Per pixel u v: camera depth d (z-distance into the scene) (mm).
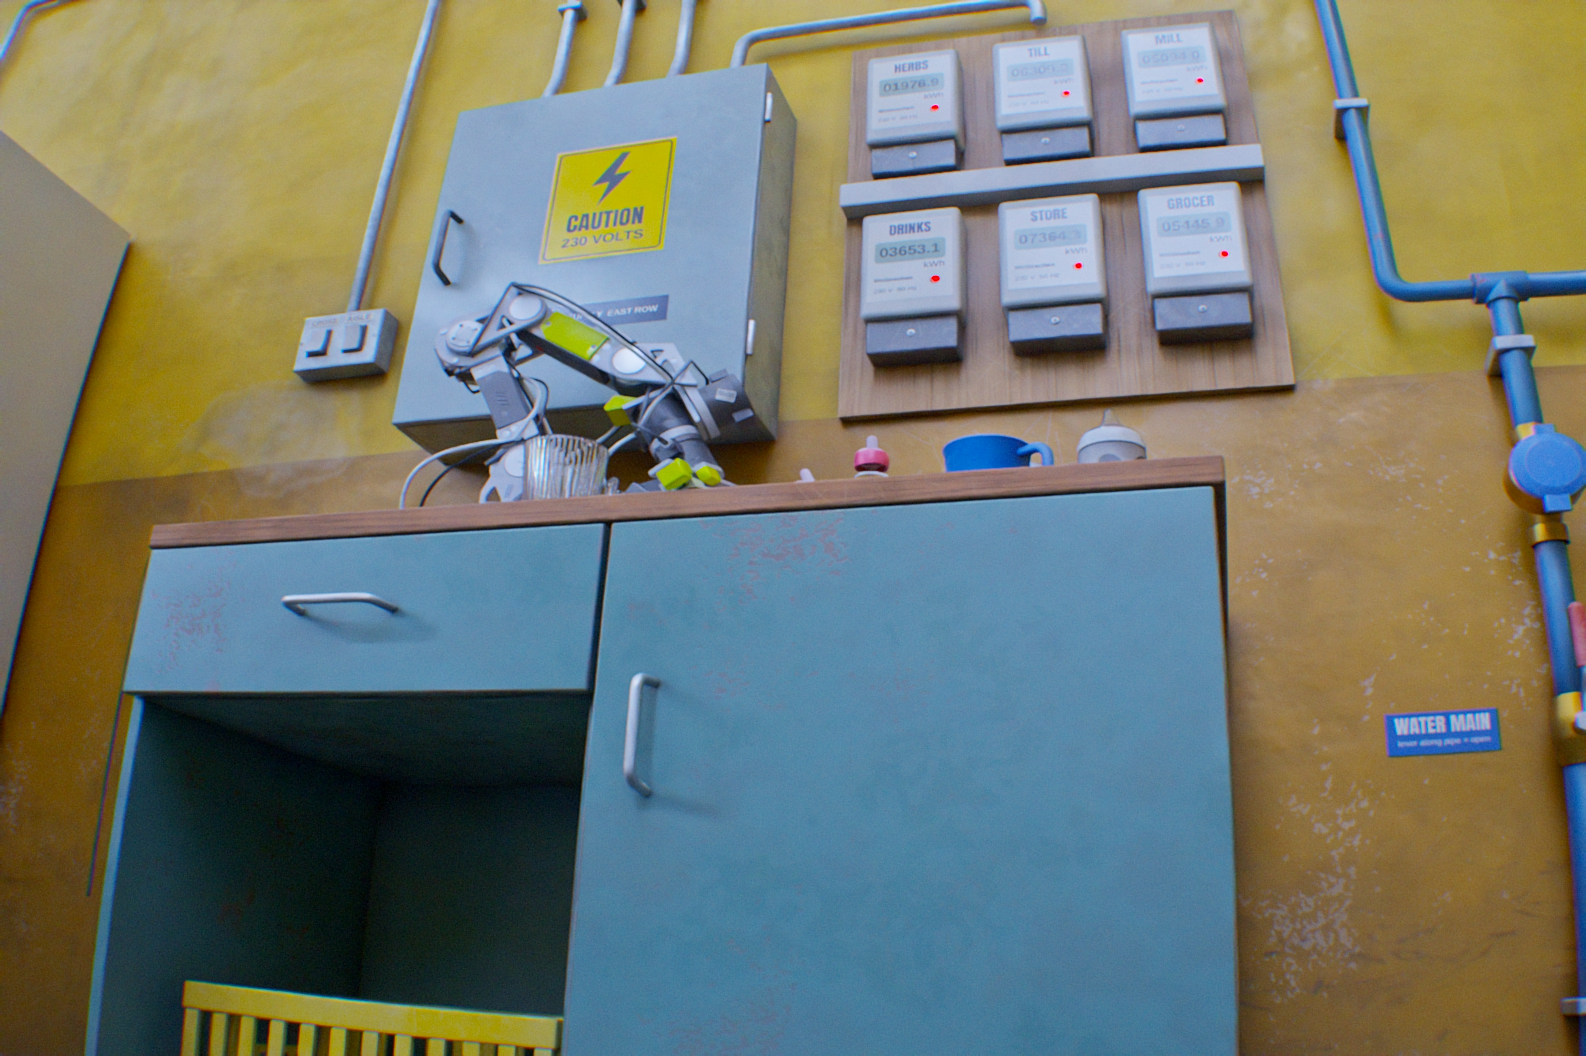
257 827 1442
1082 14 1944
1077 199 1727
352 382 1991
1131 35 1817
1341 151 1742
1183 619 1058
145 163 2353
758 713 1112
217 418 2035
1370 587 1501
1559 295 1527
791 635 1134
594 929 1069
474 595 1225
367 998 1574
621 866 1086
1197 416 1639
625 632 1172
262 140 2284
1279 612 1516
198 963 1313
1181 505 1097
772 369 1774
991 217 1812
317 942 1516
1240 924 1386
